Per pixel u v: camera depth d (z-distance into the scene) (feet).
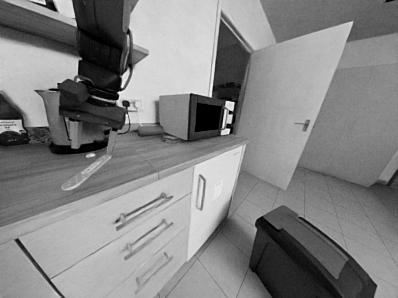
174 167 1.176
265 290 2.201
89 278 0.946
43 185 0.756
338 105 6.246
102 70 0.679
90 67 0.647
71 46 1.617
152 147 1.655
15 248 0.590
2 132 1.254
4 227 0.490
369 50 6.019
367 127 5.665
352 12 4.650
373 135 5.572
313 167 7.497
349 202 4.828
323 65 3.812
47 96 1.091
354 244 3.129
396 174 6.086
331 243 1.688
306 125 4.403
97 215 0.857
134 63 2.185
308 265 1.491
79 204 0.679
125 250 1.141
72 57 1.656
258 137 5.911
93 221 0.848
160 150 1.564
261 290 2.199
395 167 6.083
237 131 6.940
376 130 5.480
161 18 2.334
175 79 2.974
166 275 1.918
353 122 5.970
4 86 1.327
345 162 6.430
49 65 1.528
